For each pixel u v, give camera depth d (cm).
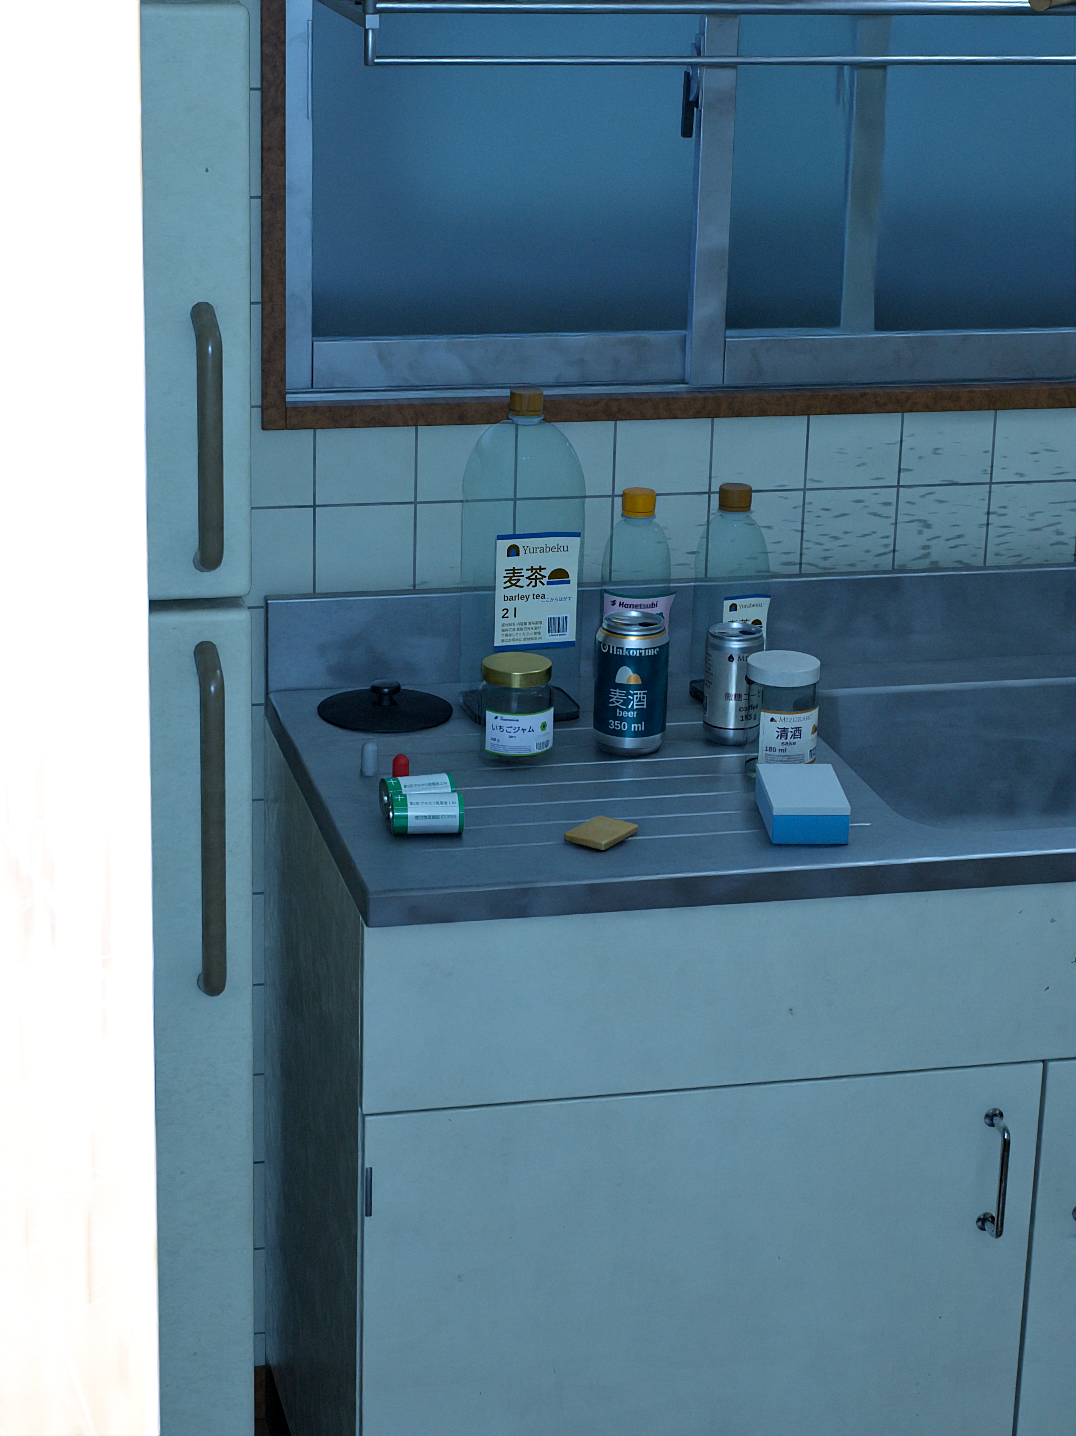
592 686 303.7
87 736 17.7
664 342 306.2
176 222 217.9
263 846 307.1
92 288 16.9
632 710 281.4
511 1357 267.7
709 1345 272.1
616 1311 268.8
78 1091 18.4
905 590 312.4
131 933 18.2
